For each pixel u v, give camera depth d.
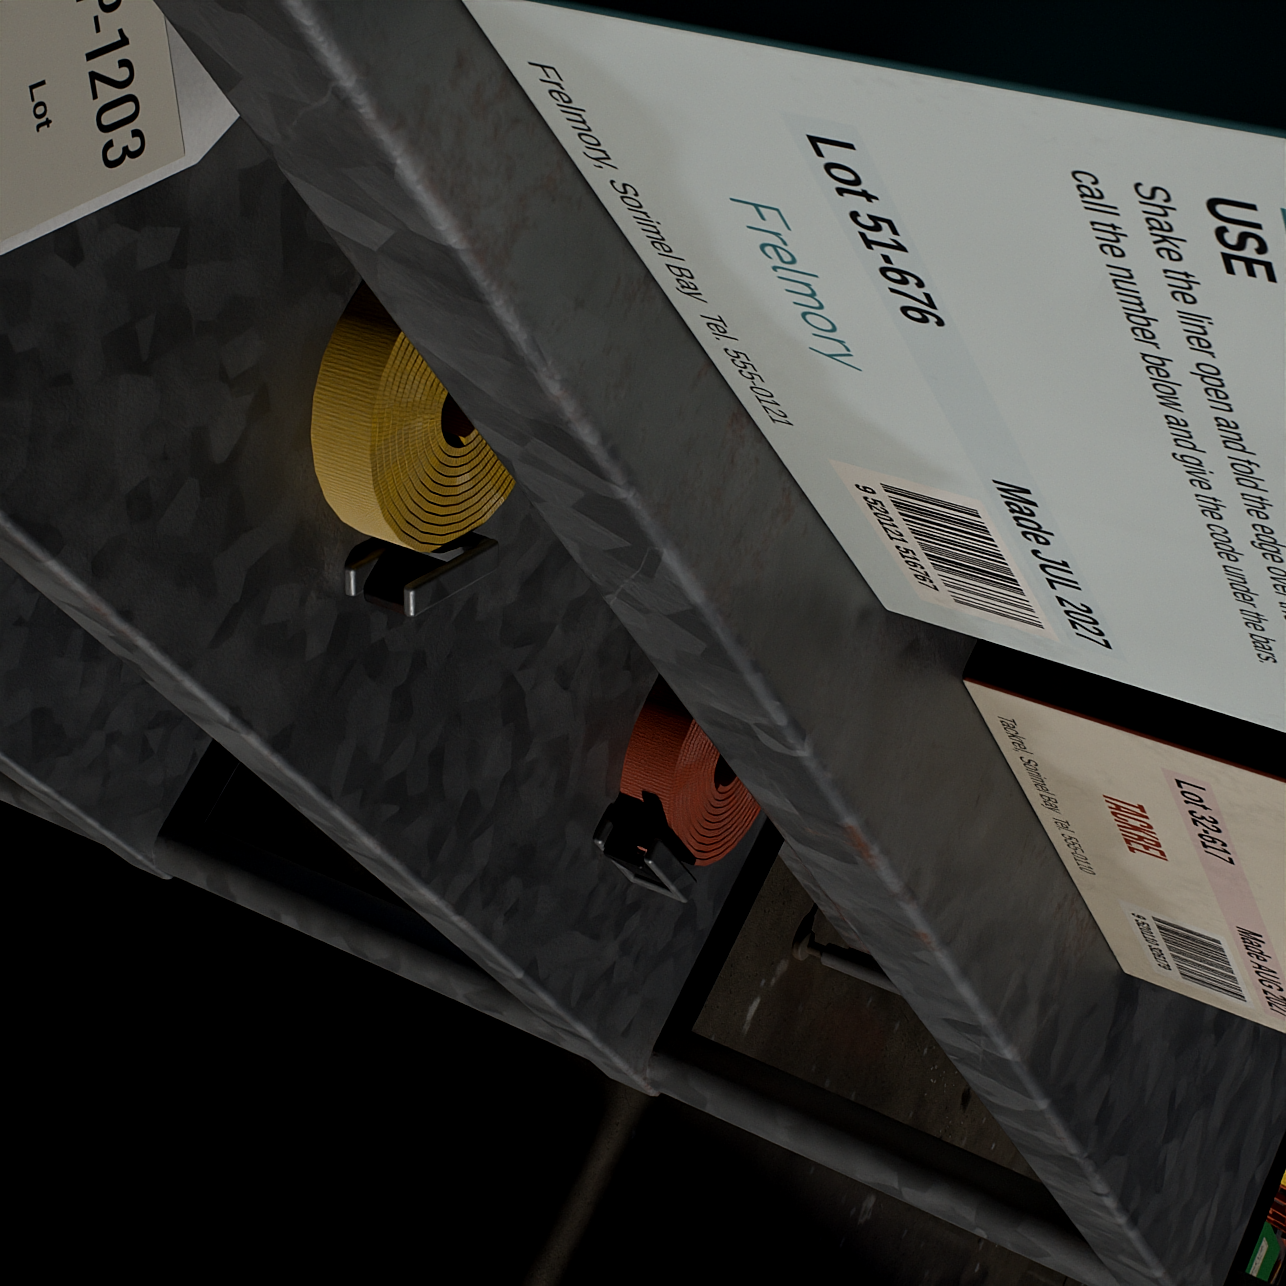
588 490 0.424
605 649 0.992
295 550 0.800
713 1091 1.118
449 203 0.350
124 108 0.676
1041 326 0.351
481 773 0.938
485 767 0.939
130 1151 2.187
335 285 0.779
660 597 0.459
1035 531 0.433
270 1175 2.389
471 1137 2.709
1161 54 0.287
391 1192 2.596
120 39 0.667
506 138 0.357
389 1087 2.531
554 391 0.391
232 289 0.738
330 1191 2.492
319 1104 2.427
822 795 0.531
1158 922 0.681
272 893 1.251
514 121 0.358
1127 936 0.710
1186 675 0.470
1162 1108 0.840
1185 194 0.298
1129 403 0.363
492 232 0.361
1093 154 0.298
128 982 2.115
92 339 0.694
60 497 0.701
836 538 0.490
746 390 0.432
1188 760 0.546
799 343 0.399
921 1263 4.168
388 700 0.870
